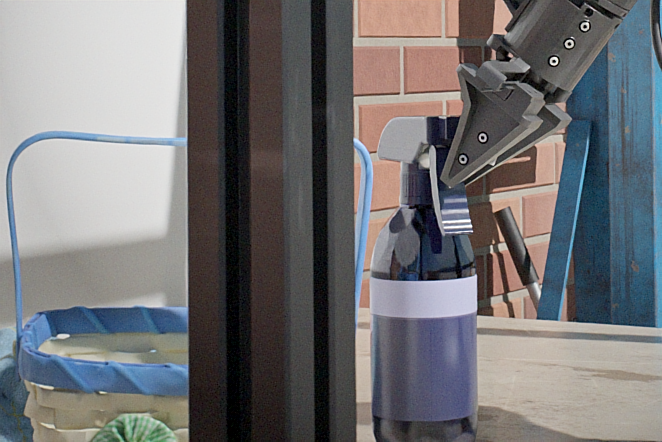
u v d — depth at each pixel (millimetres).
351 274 586
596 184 2494
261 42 561
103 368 952
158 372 954
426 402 1201
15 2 1729
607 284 2483
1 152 1708
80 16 1810
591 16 1154
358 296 1049
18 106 1730
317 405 577
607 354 1656
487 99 1177
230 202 571
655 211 2088
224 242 568
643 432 1315
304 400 560
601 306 2487
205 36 571
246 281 573
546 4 1161
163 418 966
